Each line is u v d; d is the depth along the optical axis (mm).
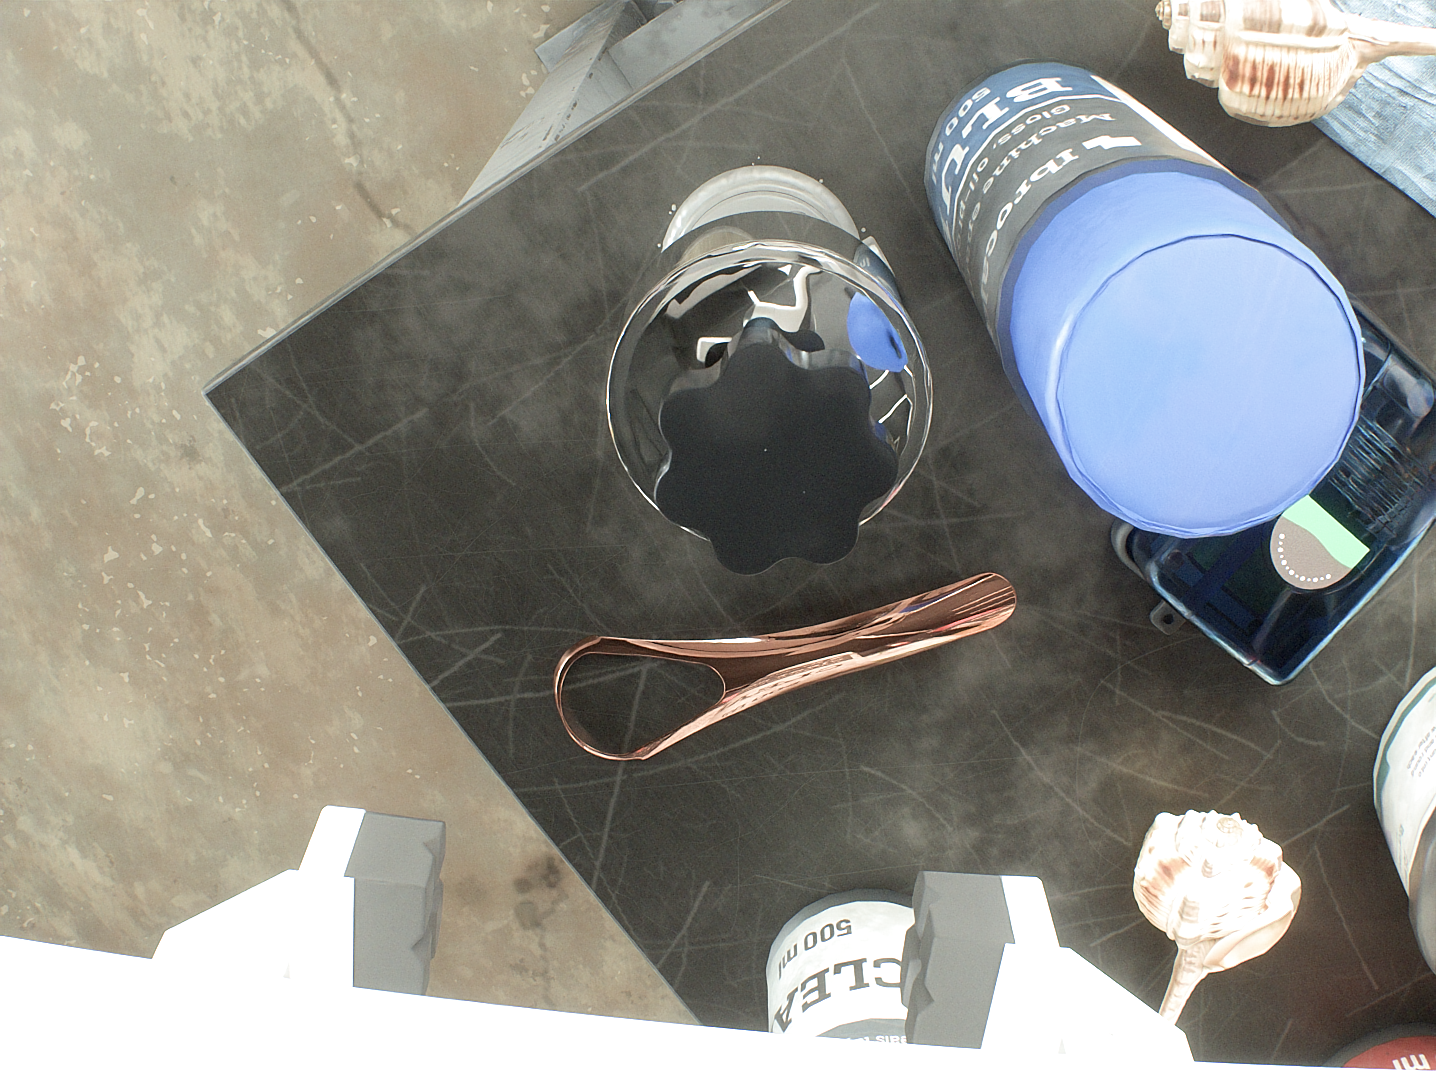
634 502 546
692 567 554
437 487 544
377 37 1415
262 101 1434
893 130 503
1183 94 498
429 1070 158
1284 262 315
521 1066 160
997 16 491
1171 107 500
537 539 550
